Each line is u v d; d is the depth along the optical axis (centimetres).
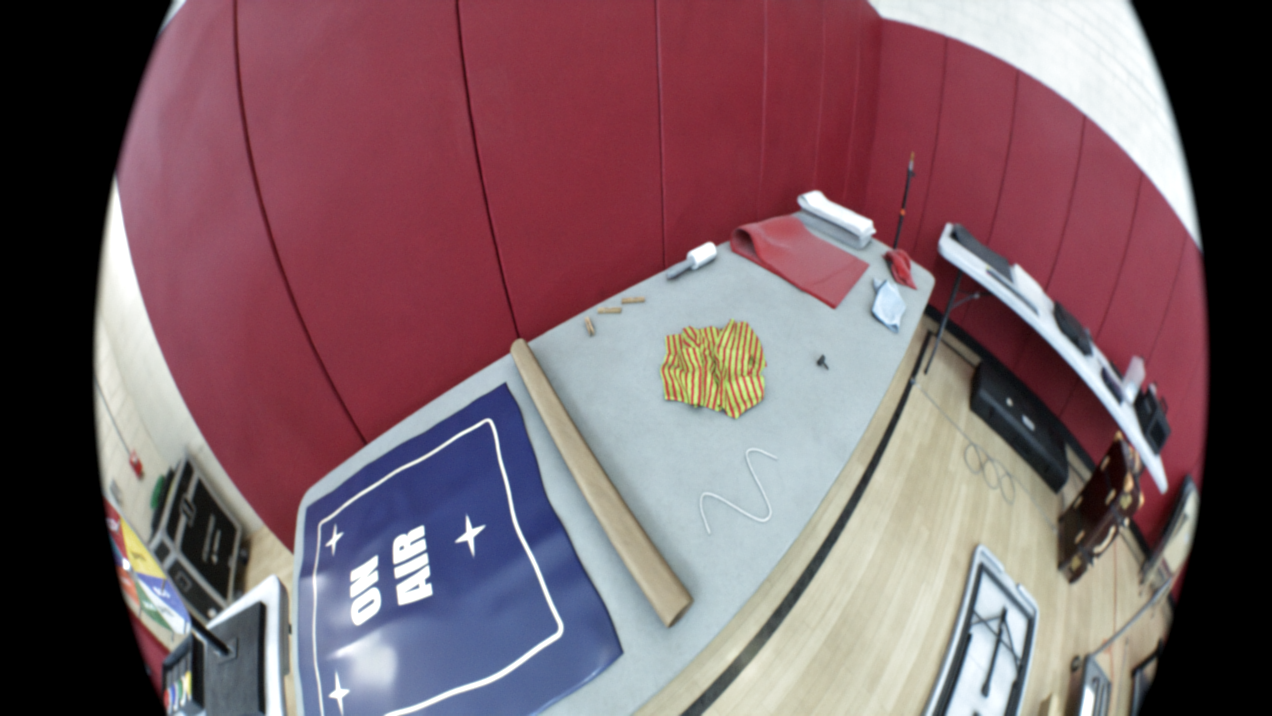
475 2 47.6
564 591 45.6
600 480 53.5
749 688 85.4
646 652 39.6
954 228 149.2
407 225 61.4
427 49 46.3
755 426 65.4
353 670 29.7
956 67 116.0
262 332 39.2
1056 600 51.4
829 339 82.4
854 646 86.9
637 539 46.4
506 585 45.7
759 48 102.1
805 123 139.4
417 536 49.8
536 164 77.2
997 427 129.2
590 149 84.8
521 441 65.5
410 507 53.7
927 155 168.0
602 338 87.3
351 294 56.7
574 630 41.6
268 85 20.8
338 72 33.9
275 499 49.7
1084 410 82.9
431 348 77.8
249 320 35.1
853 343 80.8
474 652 37.8
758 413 67.6
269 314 39.9
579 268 99.7
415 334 73.1
